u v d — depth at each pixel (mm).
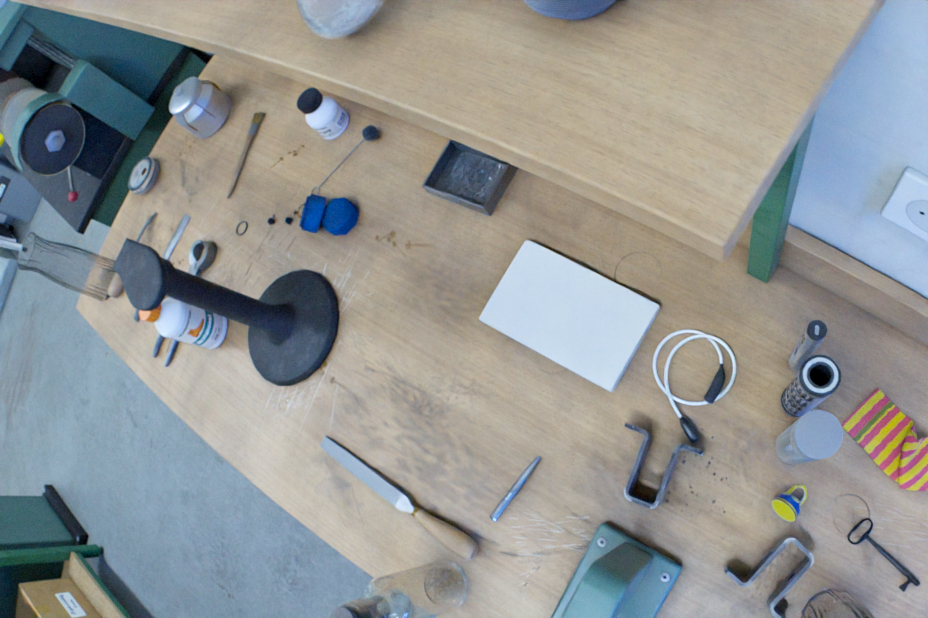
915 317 644
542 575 688
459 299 713
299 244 722
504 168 719
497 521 693
